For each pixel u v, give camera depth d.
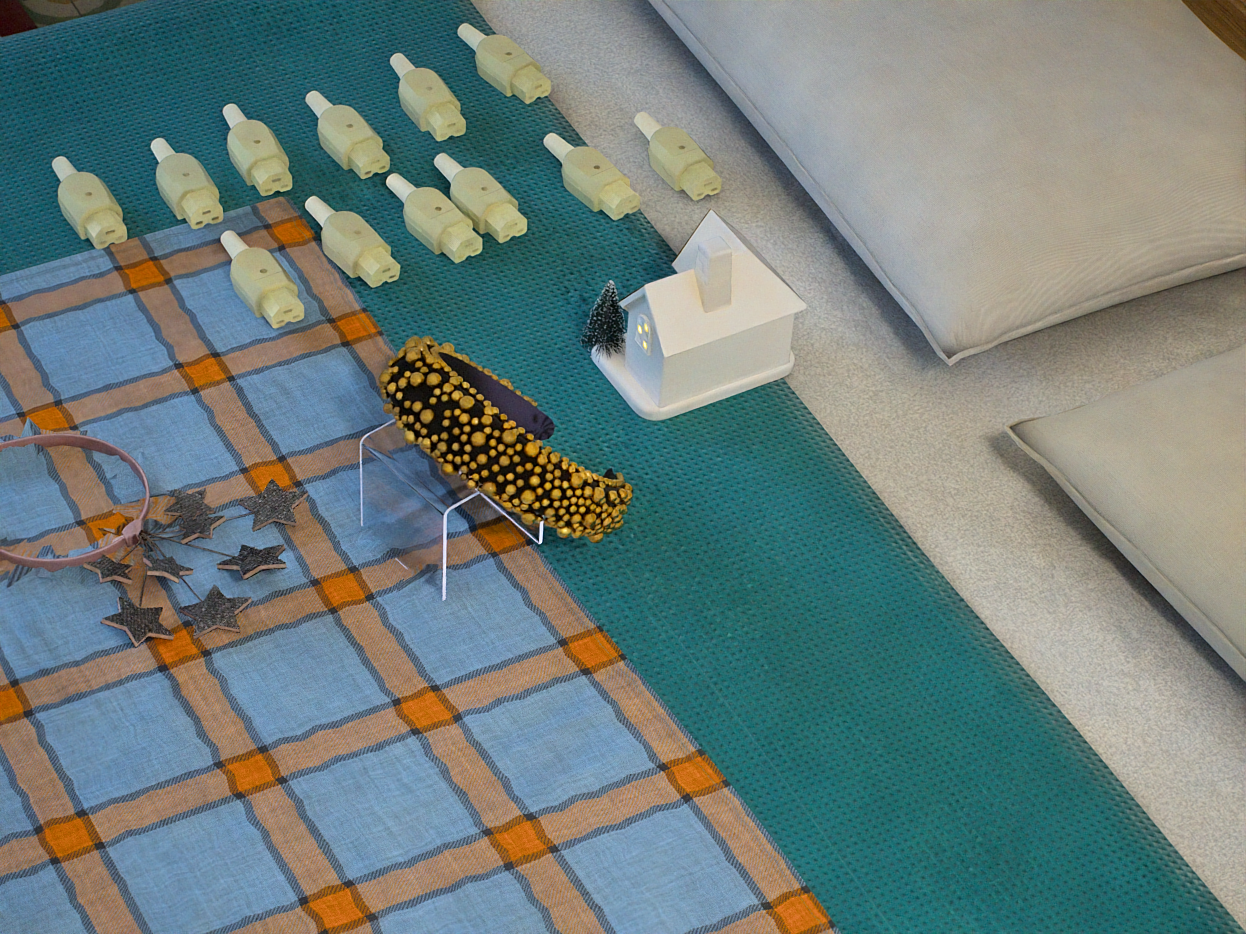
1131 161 2.132
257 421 2.042
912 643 1.928
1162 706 1.909
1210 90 2.186
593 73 2.364
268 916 1.739
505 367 2.098
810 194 2.213
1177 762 1.876
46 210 2.192
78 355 2.079
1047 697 1.901
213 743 1.831
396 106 2.307
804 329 2.156
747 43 2.245
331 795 1.807
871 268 2.147
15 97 2.281
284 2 2.386
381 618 1.916
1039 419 1.992
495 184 2.206
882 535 1.998
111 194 2.180
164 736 1.833
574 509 1.880
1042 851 1.809
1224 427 1.934
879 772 1.847
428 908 1.750
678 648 1.914
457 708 1.864
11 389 2.050
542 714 1.865
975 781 1.846
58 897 1.739
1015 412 2.105
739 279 2.034
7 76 2.295
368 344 2.106
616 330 2.092
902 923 1.764
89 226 2.155
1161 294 2.209
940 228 2.087
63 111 2.276
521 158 2.270
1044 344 2.159
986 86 2.161
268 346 2.098
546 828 1.799
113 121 2.273
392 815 1.799
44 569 1.923
